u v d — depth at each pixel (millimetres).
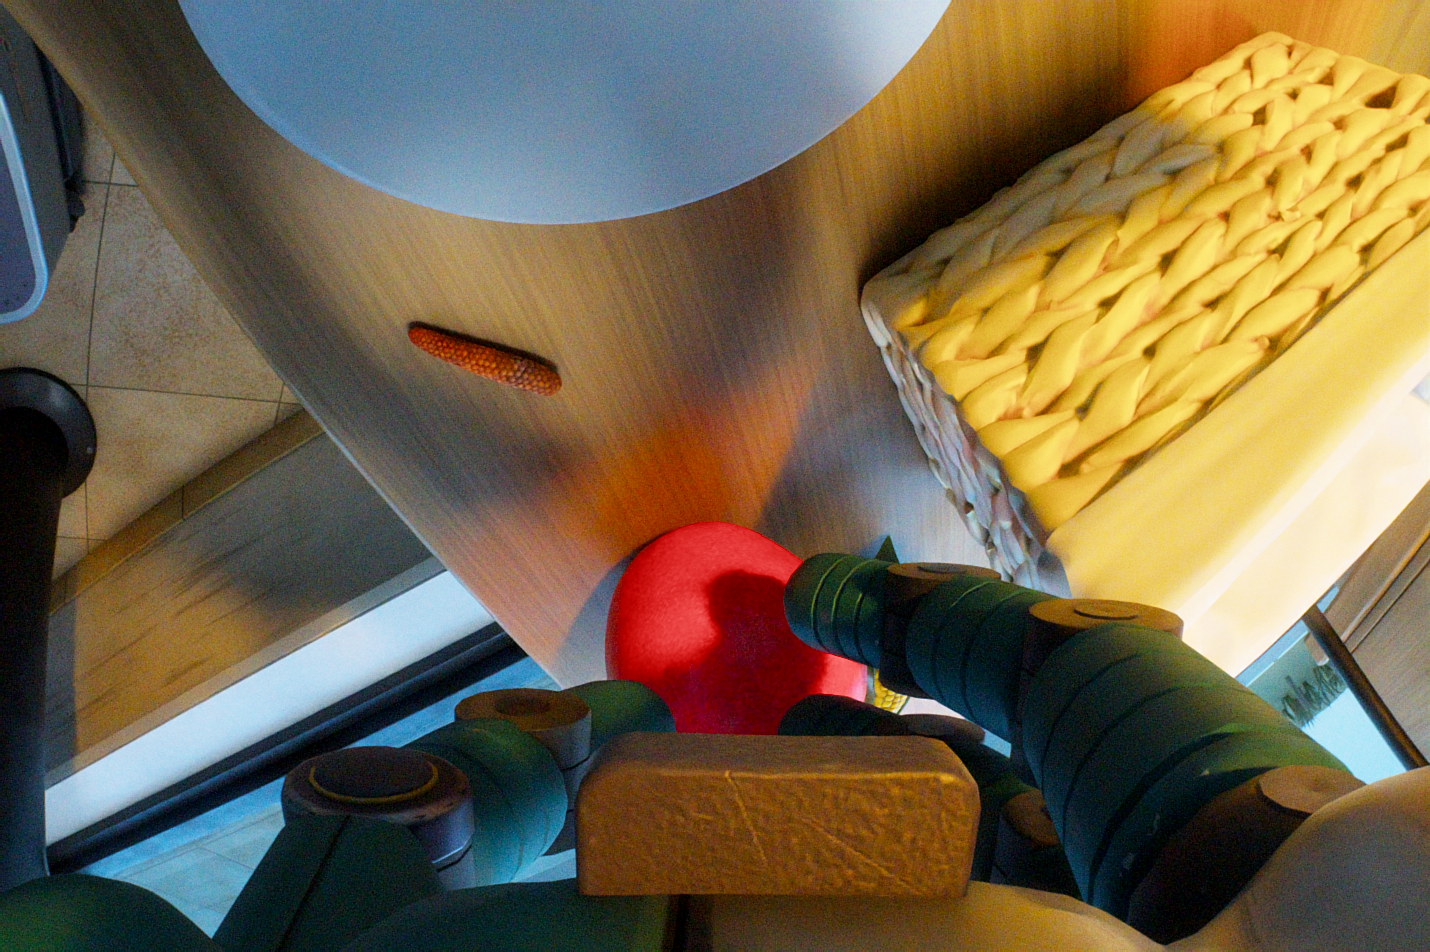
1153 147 224
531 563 291
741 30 121
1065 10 206
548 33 110
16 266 609
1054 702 108
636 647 262
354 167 113
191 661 1012
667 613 260
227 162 153
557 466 263
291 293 184
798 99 135
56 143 643
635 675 259
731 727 244
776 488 316
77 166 714
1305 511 274
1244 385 173
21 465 875
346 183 171
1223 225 202
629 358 244
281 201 166
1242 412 171
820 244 241
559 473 265
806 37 126
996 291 225
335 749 1036
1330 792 52
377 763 135
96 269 900
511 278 209
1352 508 267
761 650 246
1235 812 55
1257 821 52
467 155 120
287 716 1017
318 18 93
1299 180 193
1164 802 66
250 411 1188
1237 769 63
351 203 175
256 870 105
